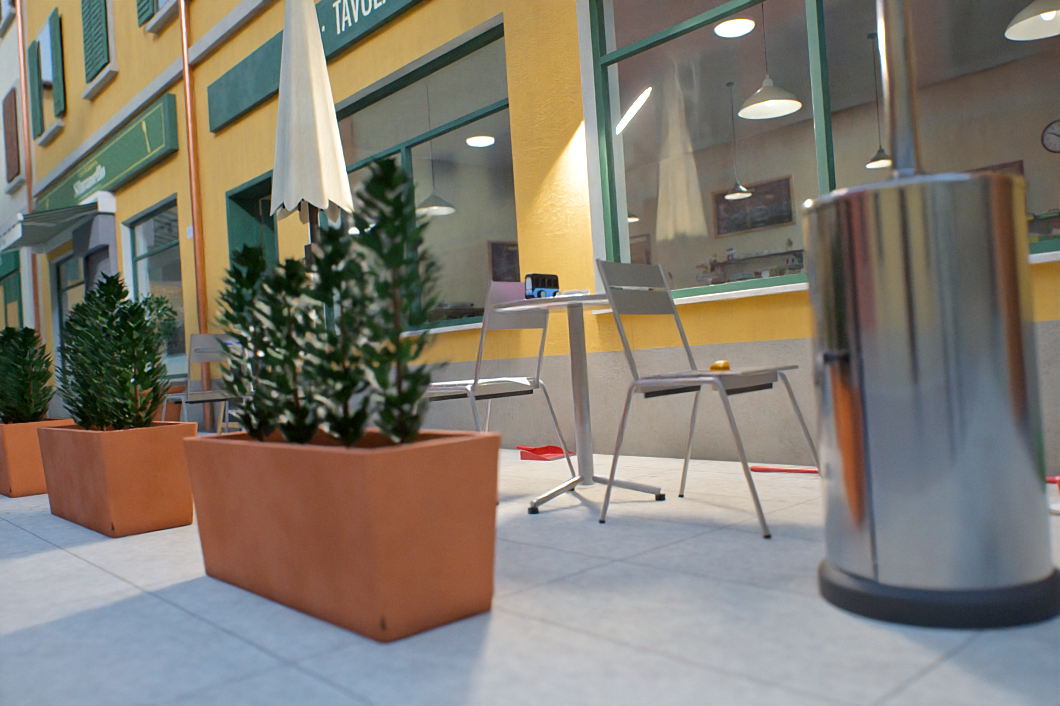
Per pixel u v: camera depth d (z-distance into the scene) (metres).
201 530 2.277
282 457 1.846
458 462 1.723
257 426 2.323
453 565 1.721
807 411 3.571
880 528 1.576
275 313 2.081
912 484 1.536
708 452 3.963
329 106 4.001
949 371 1.512
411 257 1.717
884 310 1.557
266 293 2.089
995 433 1.509
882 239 1.555
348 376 1.874
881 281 1.558
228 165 7.991
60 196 12.307
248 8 7.363
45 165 13.322
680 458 4.088
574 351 3.067
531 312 3.219
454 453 1.716
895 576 1.559
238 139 7.797
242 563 2.089
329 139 3.974
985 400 1.509
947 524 1.513
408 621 1.649
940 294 1.515
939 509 1.517
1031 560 1.525
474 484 1.753
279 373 2.036
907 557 1.544
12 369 4.543
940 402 1.515
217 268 8.289
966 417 1.508
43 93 13.089
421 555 1.666
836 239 1.626
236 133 7.825
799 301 3.579
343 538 1.682
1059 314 2.854
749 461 3.796
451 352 5.450
